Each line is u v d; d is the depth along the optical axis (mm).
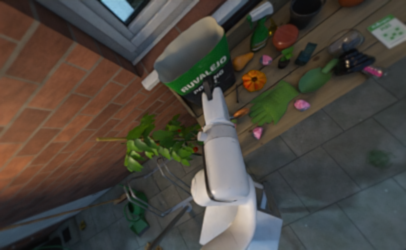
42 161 718
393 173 1074
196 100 630
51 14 371
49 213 1501
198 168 1619
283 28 578
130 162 574
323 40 598
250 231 272
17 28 306
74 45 387
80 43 397
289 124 608
